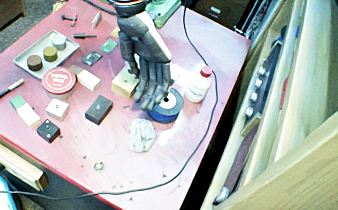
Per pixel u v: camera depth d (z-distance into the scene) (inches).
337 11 23.16
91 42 34.94
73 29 35.46
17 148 26.02
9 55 30.84
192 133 31.14
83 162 26.33
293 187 11.41
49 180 30.02
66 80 29.27
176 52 37.53
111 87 31.89
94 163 26.25
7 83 28.81
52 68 29.68
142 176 27.04
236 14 80.97
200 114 32.84
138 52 25.13
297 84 16.01
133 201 25.48
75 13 37.20
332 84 16.95
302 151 10.05
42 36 33.59
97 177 25.88
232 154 26.23
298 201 12.03
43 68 30.90
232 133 27.59
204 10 84.55
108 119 29.56
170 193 26.77
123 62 34.36
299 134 13.90
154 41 22.28
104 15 38.29
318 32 20.05
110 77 32.63
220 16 83.65
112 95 31.33
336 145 8.70
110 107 29.60
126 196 25.57
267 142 17.34
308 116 14.78
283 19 37.55
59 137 27.07
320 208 11.72
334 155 9.06
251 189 13.38
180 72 35.00
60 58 32.25
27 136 26.25
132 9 20.65
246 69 46.65
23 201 50.51
